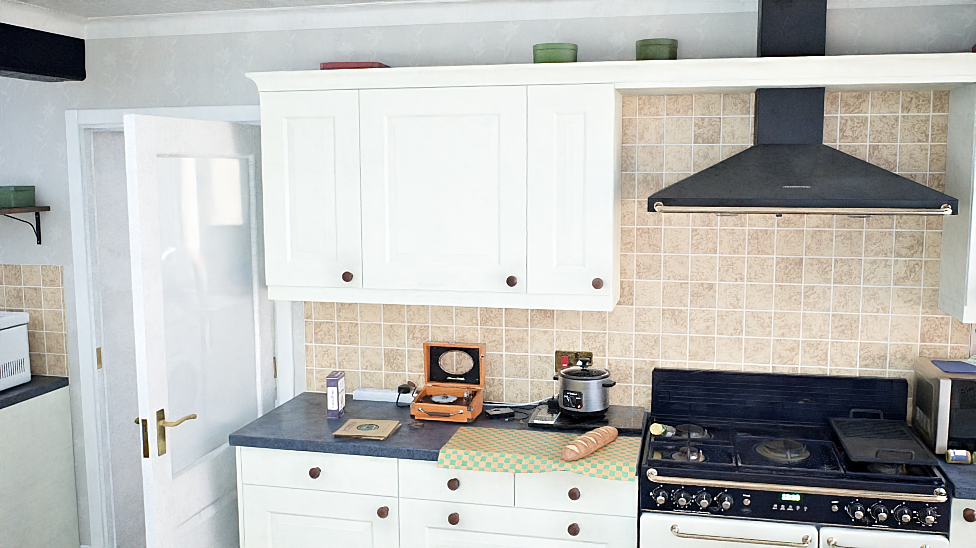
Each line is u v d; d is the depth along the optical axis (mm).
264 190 3211
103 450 3889
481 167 3021
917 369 3007
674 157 3184
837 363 3139
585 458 2774
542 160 2971
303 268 3212
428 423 3164
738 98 3111
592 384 3110
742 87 2864
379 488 2960
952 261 2881
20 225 3850
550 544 2853
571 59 2989
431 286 3110
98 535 3918
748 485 2572
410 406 3194
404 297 3159
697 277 3215
